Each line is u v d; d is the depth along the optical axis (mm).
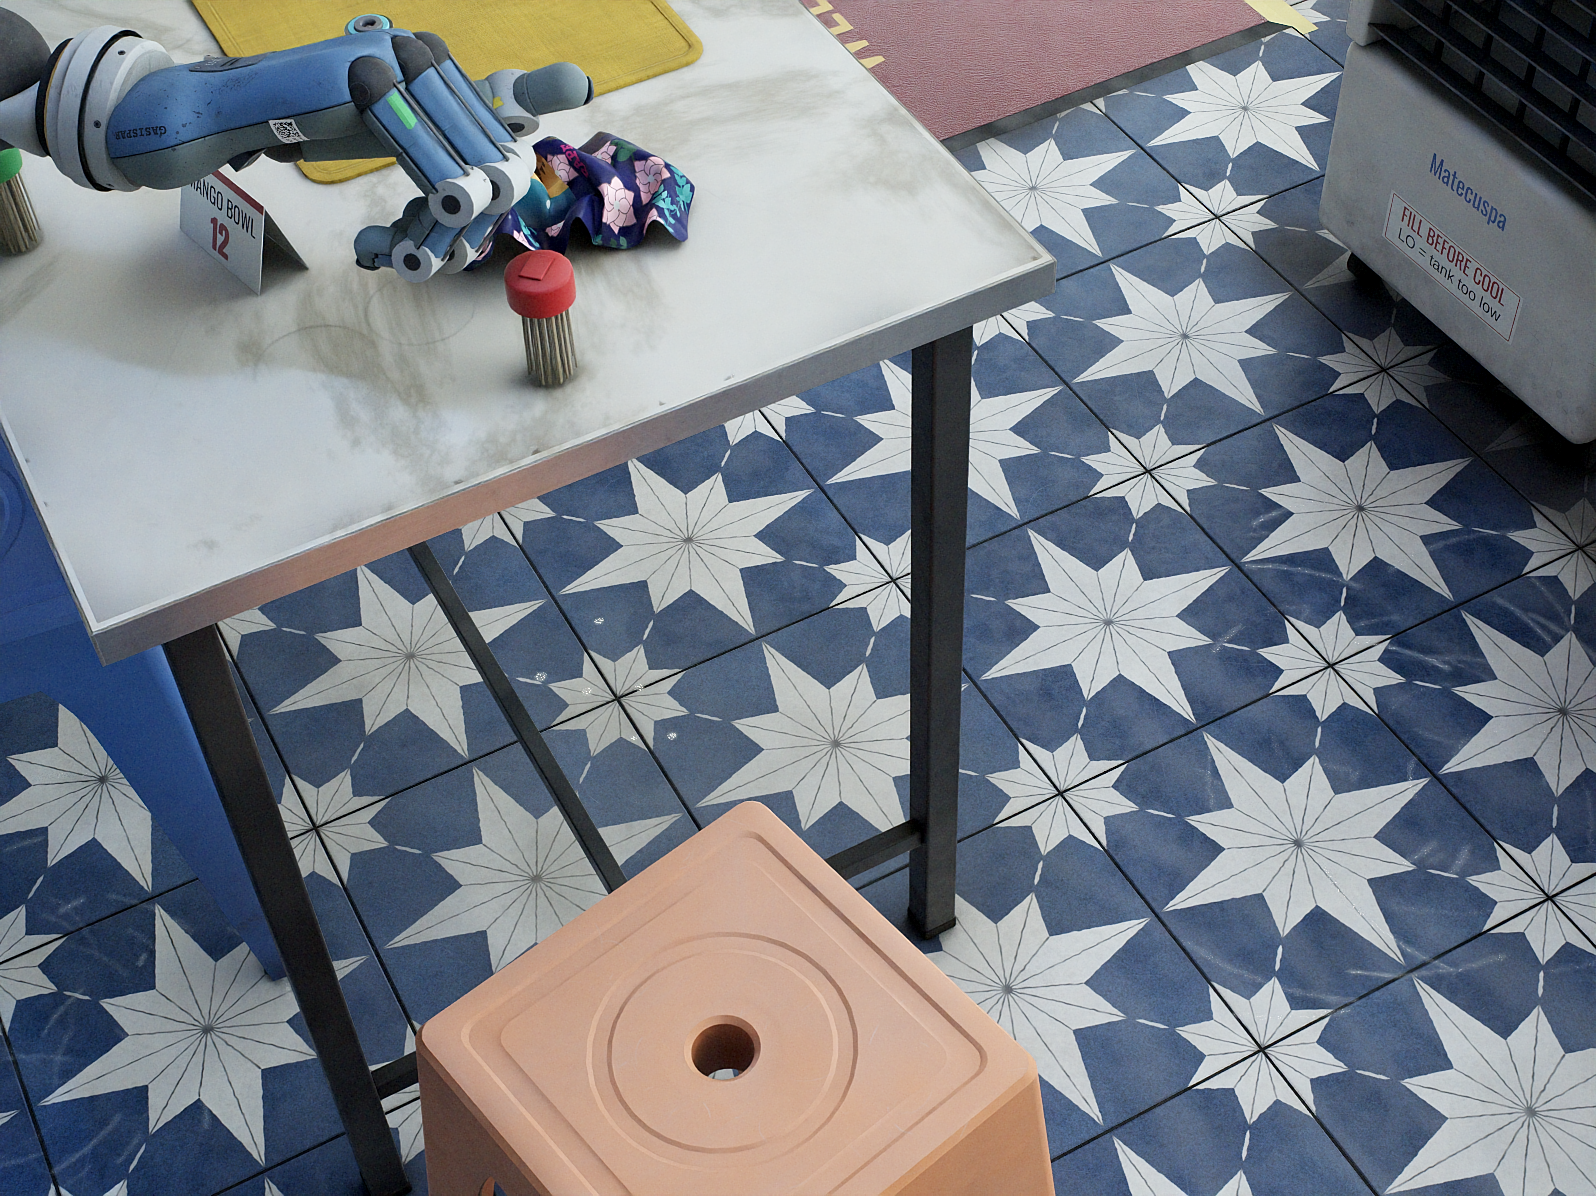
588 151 1399
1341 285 2440
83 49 1192
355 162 1422
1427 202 2220
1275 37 2758
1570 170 2040
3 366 1305
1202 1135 1757
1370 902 1899
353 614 2163
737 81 1472
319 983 1513
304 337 1313
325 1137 1783
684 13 1528
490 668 1912
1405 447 2267
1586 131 2022
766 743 2037
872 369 2375
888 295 1321
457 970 1884
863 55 2756
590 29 1514
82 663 1596
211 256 1367
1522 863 1920
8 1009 1875
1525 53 2023
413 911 1927
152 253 1371
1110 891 1915
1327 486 2234
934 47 2762
